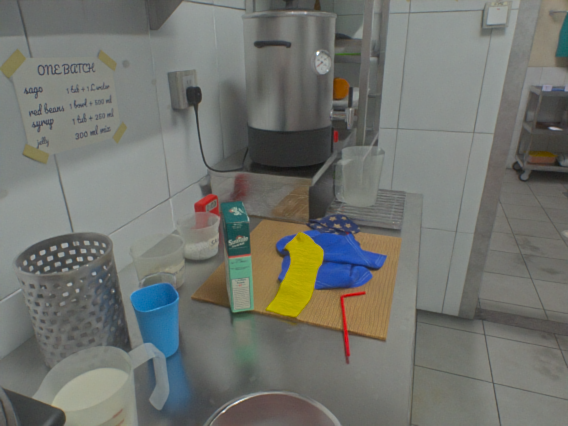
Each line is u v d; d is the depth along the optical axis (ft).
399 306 2.378
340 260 2.710
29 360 2.017
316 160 3.519
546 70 12.403
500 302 6.818
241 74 4.291
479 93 5.211
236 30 4.062
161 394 1.809
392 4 5.166
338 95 4.704
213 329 2.213
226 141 4.146
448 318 6.450
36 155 2.096
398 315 2.301
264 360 1.993
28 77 2.005
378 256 2.884
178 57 3.189
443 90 5.338
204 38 3.520
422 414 4.811
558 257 8.176
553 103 12.660
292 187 3.391
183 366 1.964
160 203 3.212
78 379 1.537
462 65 5.157
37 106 2.070
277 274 2.697
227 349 2.068
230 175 3.551
